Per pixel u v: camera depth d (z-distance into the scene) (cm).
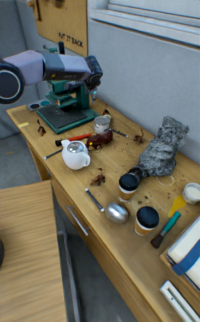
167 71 69.7
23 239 63.6
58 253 60.8
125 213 53.6
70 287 116.2
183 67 64.2
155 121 85.9
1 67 31.6
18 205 72.9
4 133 216.0
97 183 67.5
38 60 37.0
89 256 129.6
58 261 59.1
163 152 65.0
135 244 52.4
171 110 76.1
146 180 69.4
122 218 52.9
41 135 85.6
